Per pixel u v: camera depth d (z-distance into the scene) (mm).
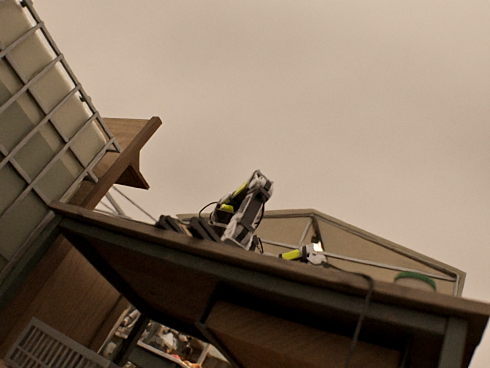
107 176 1780
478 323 755
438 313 792
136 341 1783
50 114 1425
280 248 4465
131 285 1693
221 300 1114
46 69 1381
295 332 987
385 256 3580
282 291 938
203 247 1056
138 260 1376
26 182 1389
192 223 1075
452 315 774
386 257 3581
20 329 1445
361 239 3658
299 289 928
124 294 1696
